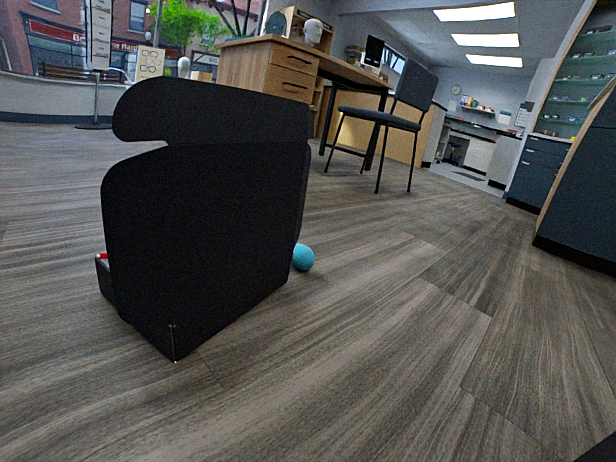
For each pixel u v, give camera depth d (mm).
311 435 317
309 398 373
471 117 6690
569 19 3284
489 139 6429
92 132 2219
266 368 414
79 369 326
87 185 985
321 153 2737
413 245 995
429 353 489
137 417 291
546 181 2302
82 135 2024
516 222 1822
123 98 236
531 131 2463
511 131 5924
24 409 266
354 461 288
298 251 686
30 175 981
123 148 1712
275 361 430
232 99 350
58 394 288
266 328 498
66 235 632
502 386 418
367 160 2374
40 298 422
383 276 747
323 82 4530
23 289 430
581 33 2189
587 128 1058
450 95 6994
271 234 518
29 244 558
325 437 316
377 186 1646
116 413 288
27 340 343
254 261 494
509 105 5899
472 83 6464
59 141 1699
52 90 2405
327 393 385
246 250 463
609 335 621
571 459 320
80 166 1205
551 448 328
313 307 579
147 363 371
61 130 2164
